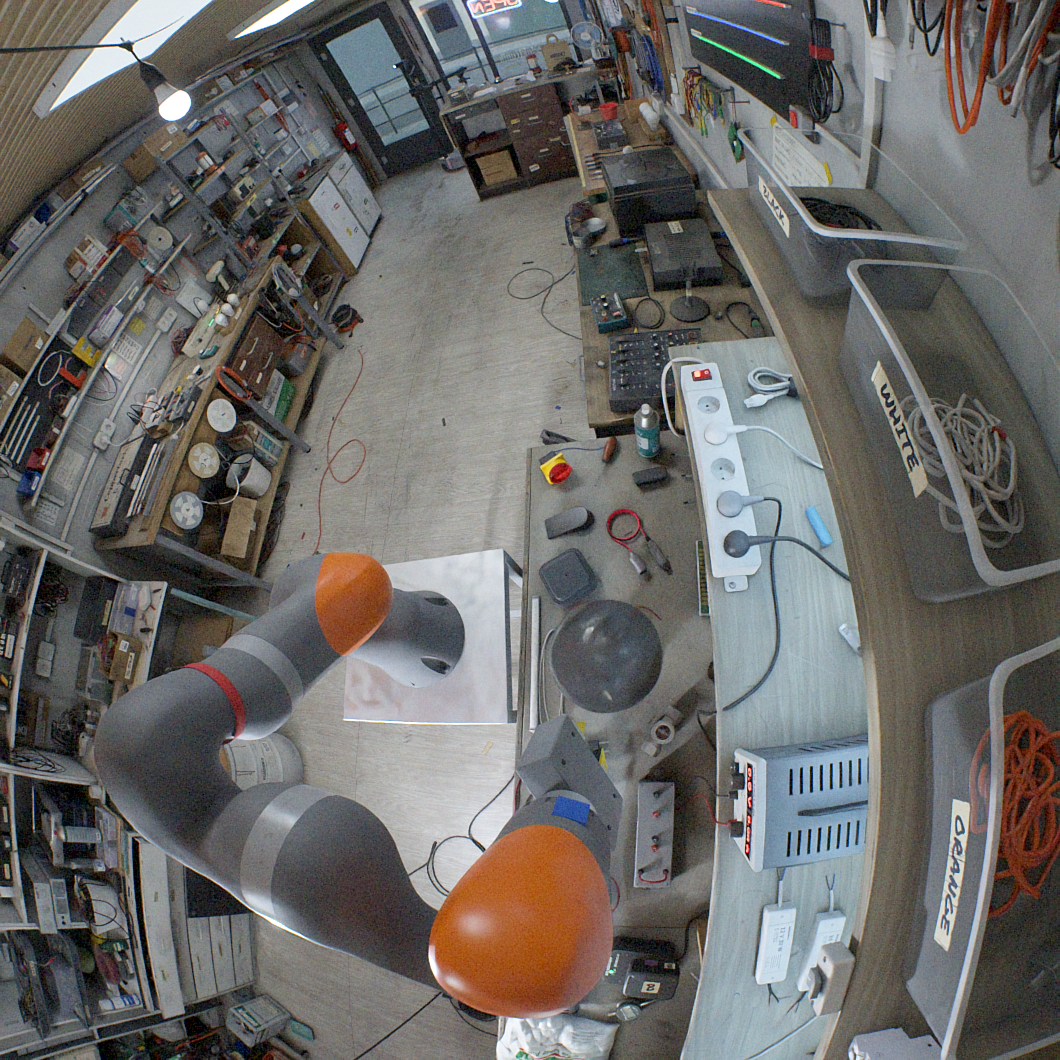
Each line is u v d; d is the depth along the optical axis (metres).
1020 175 0.137
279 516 2.576
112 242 1.667
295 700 0.530
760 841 0.351
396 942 0.255
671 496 1.014
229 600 2.472
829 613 0.544
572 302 2.534
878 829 0.197
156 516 1.635
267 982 1.358
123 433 2.005
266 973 1.388
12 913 0.558
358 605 0.653
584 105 2.024
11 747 0.927
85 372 1.737
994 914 0.095
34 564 1.287
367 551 2.253
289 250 3.341
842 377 0.342
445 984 0.180
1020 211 0.163
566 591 0.964
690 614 0.892
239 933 1.440
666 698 0.838
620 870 0.716
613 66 2.257
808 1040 0.240
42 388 1.480
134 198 1.674
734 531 0.583
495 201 3.441
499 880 0.239
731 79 0.730
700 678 0.831
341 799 0.321
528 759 0.402
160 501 1.661
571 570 0.980
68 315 1.456
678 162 1.273
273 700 0.484
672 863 0.690
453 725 1.740
